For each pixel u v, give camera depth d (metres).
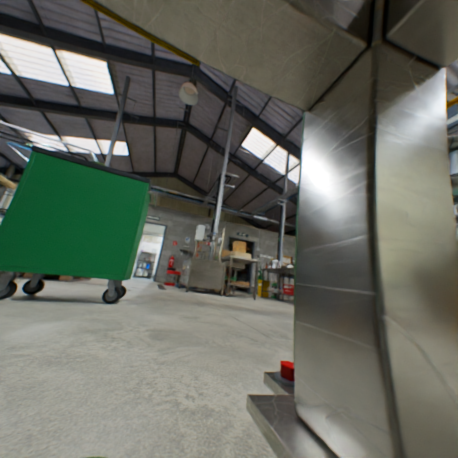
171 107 8.320
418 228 0.138
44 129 8.618
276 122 7.290
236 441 0.334
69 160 1.474
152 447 0.305
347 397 0.125
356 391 0.120
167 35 0.172
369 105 0.151
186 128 9.003
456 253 0.144
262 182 9.915
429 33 0.158
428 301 0.128
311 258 0.168
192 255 8.012
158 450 0.301
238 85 6.784
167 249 7.745
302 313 0.166
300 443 0.133
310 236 0.174
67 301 1.404
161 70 6.521
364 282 0.125
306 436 0.140
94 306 1.299
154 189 7.417
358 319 0.125
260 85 0.197
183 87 4.945
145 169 12.554
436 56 0.170
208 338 0.850
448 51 0.167
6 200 10.570
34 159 1.416
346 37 0.161
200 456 0.300
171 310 1.435
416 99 0.163
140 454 0.293
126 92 6.603
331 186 0.164
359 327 0.123
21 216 1.337
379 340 0.114
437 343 0.123
